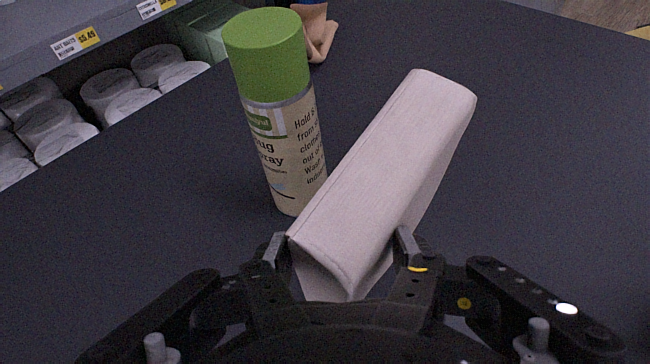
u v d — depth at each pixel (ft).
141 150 1.603
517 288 0.395
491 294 0.448
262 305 0.362
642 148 1.337
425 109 0.643
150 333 0.357
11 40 1.673
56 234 1.361
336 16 2.163
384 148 0.614
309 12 1.829
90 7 1.807
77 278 1.235
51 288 1.220
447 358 0.191
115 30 1.827
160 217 1.362
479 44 1.845
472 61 1.763
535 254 1.126
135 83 2.502
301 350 0.187
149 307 0.403
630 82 1.563
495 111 1.534
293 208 1.255
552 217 1.199
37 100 2.432
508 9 2.026
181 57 2.621
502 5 2.059
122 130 1.703
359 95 1.687
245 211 1.340
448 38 1.905
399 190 0.583
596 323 0.329
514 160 1.362
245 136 1.591
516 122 1.482
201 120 1.689
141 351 0.346
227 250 1.245
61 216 1.413
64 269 1.262
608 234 1.142
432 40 1.908
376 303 0.392
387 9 2.156
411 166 0.598
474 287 0.451
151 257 1.258
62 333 1.119
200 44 2.540
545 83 1.612
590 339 0.307
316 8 1.820
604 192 1.238
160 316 0.384
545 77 1.638
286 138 1.027
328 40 1.937
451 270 0.481
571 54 1.722
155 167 1.529
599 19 6.572
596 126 1.426
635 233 1.135
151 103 1.811
